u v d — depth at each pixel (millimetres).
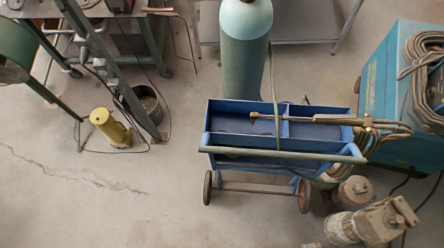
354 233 1709
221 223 2149
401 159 1864
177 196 2233
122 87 1524
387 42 1877
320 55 2666
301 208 2052
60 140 2435
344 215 1875
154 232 2141
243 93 1591
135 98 1736
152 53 2270
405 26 1763
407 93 1458
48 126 2487
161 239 2121
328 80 2567
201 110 2497
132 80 2630
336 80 2564
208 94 2553
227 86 1594
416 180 2221
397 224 1412
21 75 1688
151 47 2201
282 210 2170
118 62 2399
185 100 2538
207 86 2583
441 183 2207
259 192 2086
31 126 2492
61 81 2650
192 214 2180
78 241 2134
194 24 2287
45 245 2131
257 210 2175
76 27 1105
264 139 1146
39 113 2536
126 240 2126
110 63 1376
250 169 1506
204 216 2171
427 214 2128
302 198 2060
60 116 2519
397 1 2873
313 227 2119
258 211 2173
